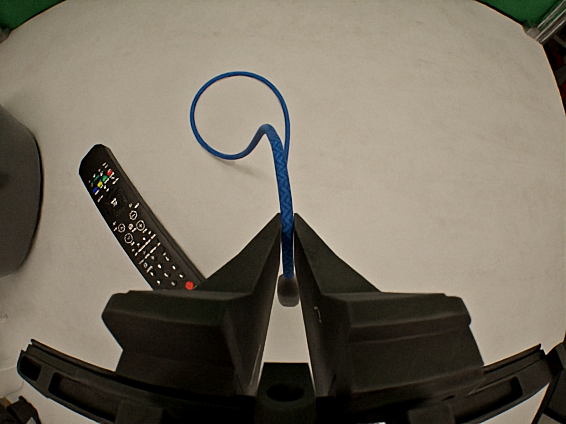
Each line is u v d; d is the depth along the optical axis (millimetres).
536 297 269
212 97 304
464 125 297
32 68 326
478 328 268
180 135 299
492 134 296
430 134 296
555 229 279
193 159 295
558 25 239
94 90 311
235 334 59
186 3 325
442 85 304
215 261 283
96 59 318
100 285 280
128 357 54
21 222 241
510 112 300
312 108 300
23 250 257
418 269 279
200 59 311
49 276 282
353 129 297
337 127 297
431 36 314
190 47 314
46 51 329
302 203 288
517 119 299
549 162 291
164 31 319
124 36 321
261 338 90
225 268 83
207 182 292
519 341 262
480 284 274
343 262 87
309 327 92
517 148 293
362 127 297
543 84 308
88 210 291
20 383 248
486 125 297
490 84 305
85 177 274
